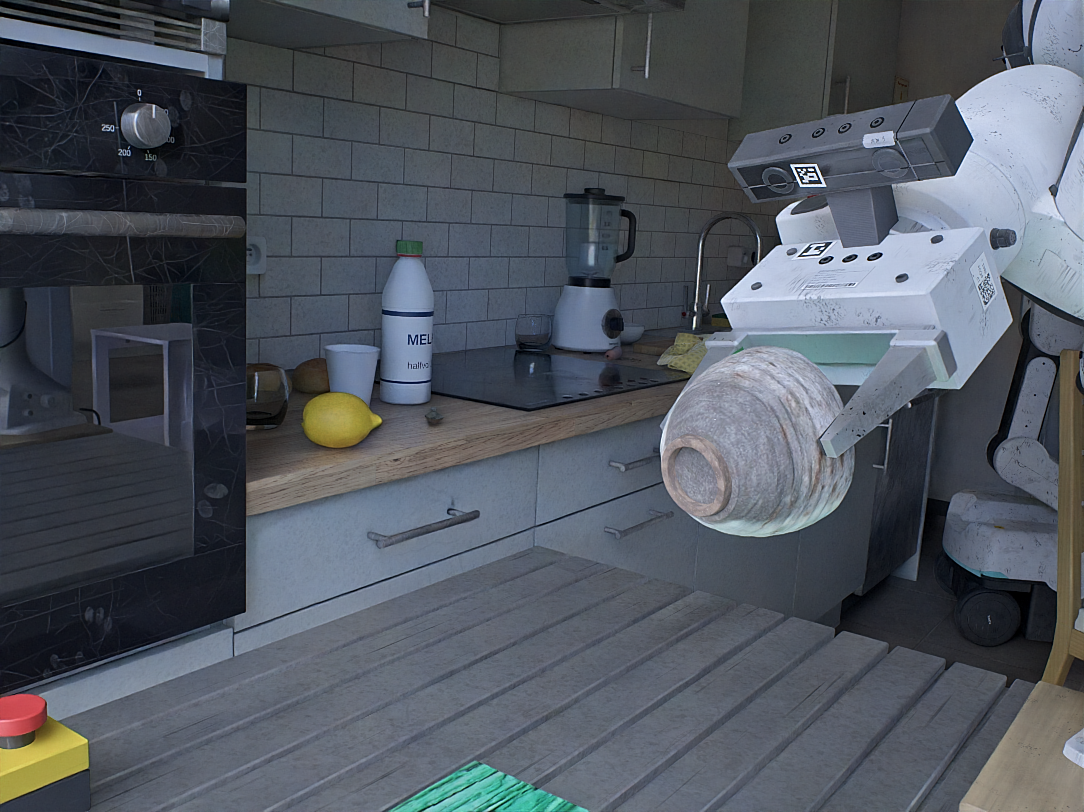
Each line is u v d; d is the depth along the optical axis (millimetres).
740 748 860
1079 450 2247
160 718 866
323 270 2027
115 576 1044
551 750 841
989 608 3144
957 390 4582
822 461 464
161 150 1017
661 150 3012
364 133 2062
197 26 1070
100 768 778
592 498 1831
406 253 1666
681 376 2134
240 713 874
